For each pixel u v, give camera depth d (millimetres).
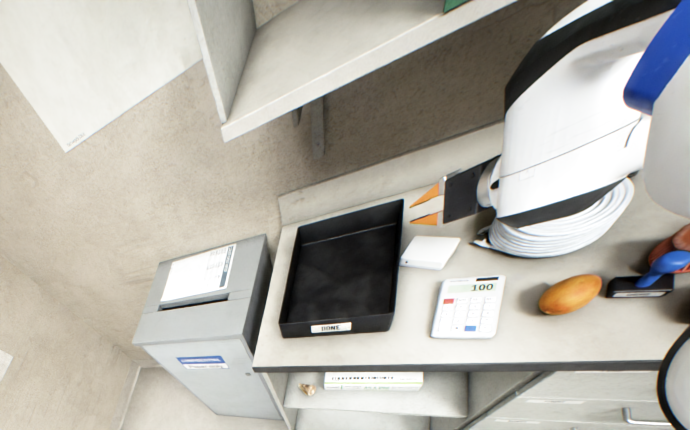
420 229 650
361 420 1280
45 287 1531
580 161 273
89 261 1245
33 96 703
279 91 415
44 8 558
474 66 504
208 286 951
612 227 487
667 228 454
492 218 584
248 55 500
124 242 1092
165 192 862
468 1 303
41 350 1578
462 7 307
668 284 420
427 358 554
